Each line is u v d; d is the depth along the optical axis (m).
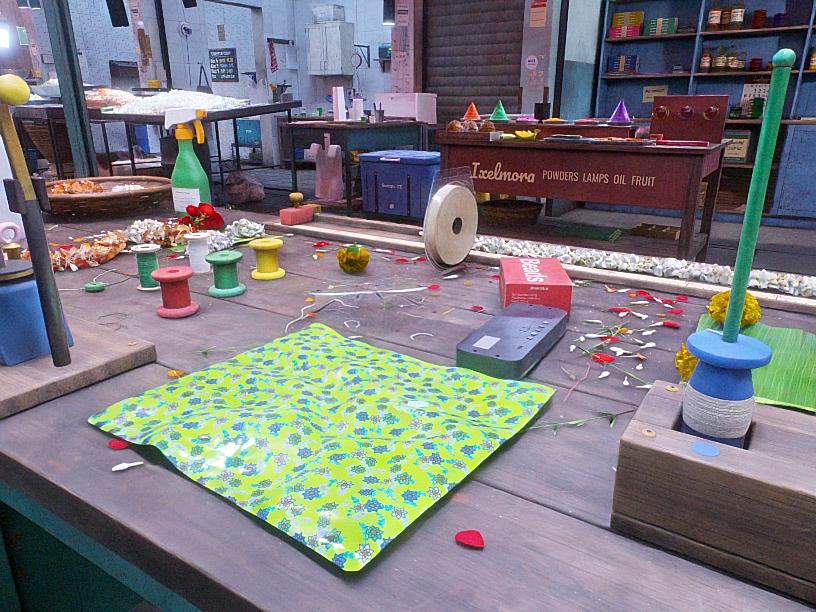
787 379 0.541
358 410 0.475
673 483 0.330
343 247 1.038
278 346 0.597
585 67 5.107
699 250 3.419
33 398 0.496
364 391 0.502
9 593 0.732
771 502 0.304
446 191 0.828
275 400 0.492
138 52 6.910
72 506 0.399
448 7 4.923
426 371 0.558
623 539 0.351
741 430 0.337
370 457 0.407
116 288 0.812
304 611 0.302
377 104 4.942
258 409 0.474
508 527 0.360
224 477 0.399
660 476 0.333
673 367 0.574
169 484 0.400
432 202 0.813
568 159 3.223
